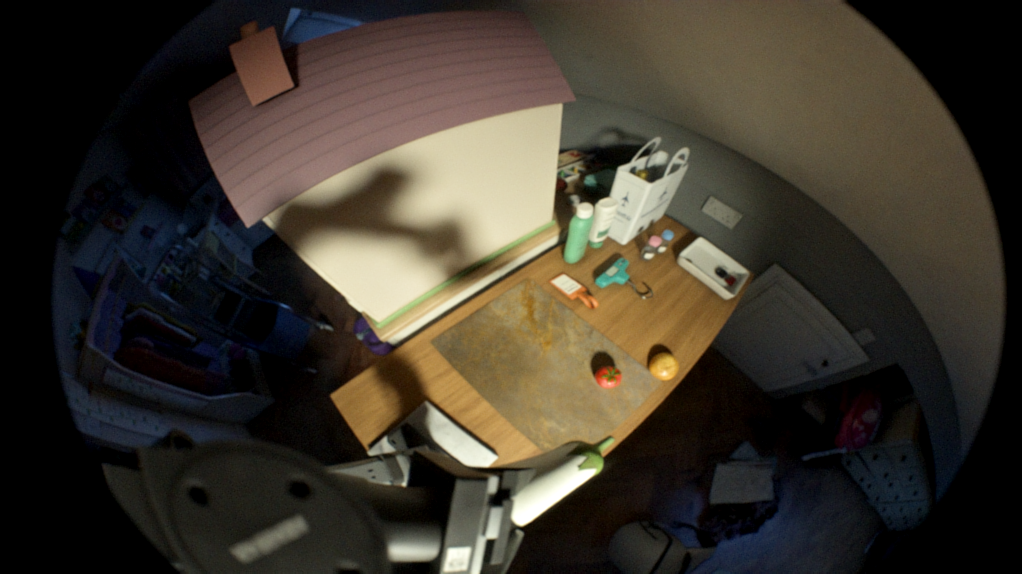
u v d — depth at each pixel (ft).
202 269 3.020
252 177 0.673
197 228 3.461
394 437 1.598
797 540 1.765
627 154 3.187
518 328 2.158
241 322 3.309
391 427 1.711
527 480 0.507
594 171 3.201
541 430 1.730
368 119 0.859
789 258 2.386
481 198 1.718
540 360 2.015
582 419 1.769
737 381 4.101
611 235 2.674
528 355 2.037
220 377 2.831
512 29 0.929
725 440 3.519
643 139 2.811
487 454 1.593
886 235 0.961
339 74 0.665
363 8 0.894
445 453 1.561
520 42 1.002
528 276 2.440
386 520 0.263
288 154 0.731
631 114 2.615
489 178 1.614
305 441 3.429
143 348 1.257
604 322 2.194
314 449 3.372
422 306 2.122
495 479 0.381
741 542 2.219
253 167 0.657
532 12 0.976
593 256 2.572
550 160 1.829
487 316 2.215
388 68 0.770
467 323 2.180
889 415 1.810
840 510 1.789
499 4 0.911
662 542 1.934
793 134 1.052
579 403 1.834
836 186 1.164
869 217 1.043
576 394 1.871
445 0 0.877
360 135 0.875
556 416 1.785
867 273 1.527
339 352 4.433
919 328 0.978
